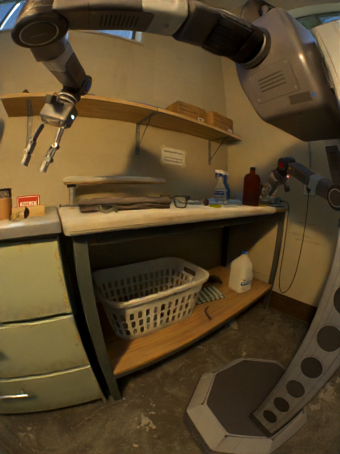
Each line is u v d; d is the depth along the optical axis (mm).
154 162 1192
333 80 162
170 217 556
